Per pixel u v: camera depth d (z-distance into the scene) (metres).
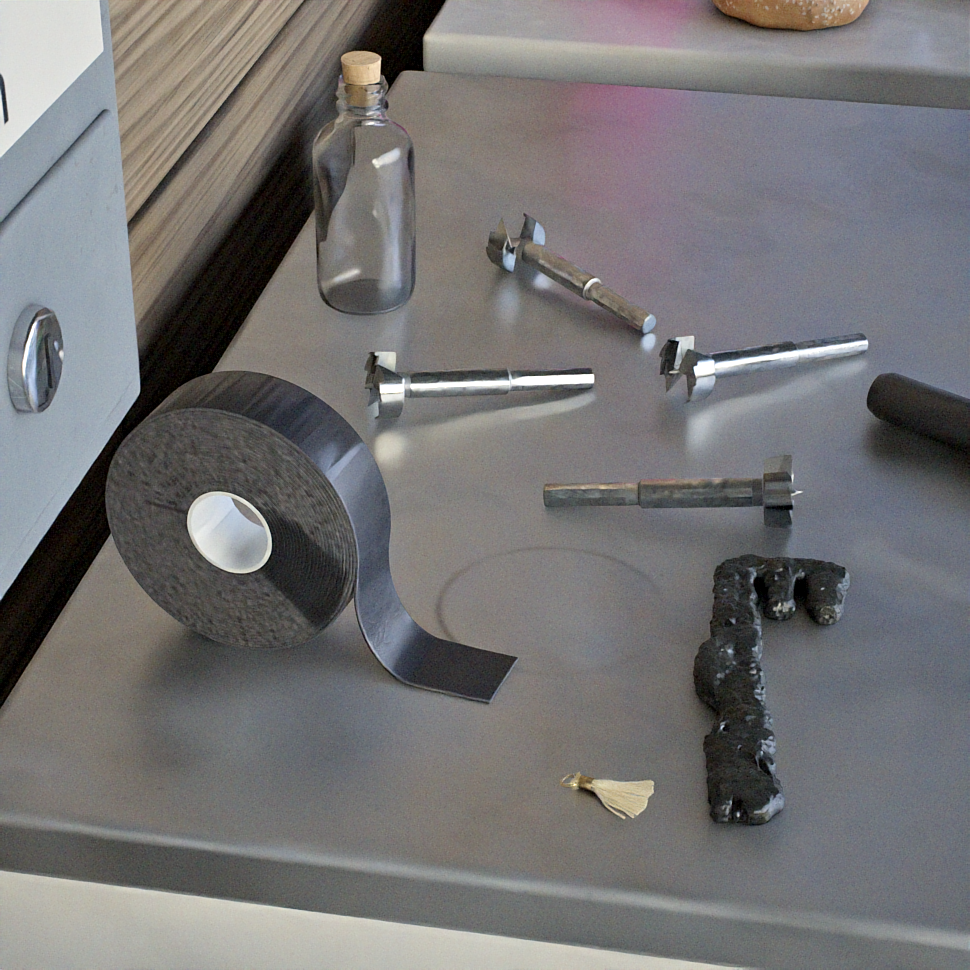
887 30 1.198
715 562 0.753
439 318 0.907
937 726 0.676
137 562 0.708
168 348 0.969
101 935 0.656
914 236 0.976
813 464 0.809
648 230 0.980
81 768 0.657
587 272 0.916
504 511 0.780
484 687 0.690
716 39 1.186
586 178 1.028
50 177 0.404
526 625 0.721
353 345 0.886
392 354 0.836
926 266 0.950
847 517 0.778
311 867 0.628
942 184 1.024
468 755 0.663
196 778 0.654
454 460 0.810
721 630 0.704
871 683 0.695
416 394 0.835
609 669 0.701
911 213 0.996
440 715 0.680
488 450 0.816
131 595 0.735
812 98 1.170
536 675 0.698
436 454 0.814
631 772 0.657
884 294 0.927
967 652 0.709
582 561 0.753
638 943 0.620
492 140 1.067
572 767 0.659
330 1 1.184
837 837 0.632
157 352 0.955
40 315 0.395
